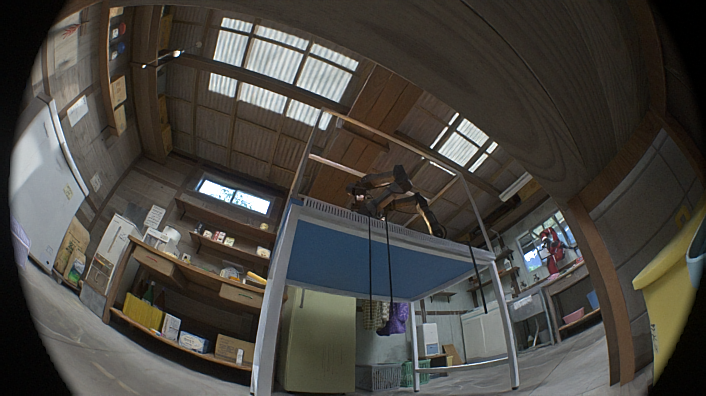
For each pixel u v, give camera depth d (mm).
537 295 1835
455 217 3480
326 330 1439
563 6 133
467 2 182
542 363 854
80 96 504
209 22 1365
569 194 452
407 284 1465
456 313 2869
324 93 2151
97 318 466
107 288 702
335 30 227
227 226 2127
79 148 691
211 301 1582
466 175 2643
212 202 2218
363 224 837
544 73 233
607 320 249
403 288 1536
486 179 3052
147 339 944
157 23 872
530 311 1829
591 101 238
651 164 204
